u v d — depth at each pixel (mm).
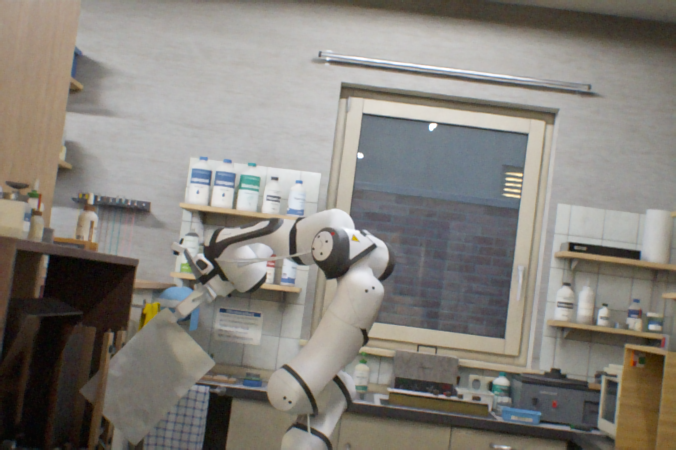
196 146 5463
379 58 5486
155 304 4650
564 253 5191
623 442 4144
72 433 3267
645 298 5396
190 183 5323
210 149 5462
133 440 3150
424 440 4801
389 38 5492
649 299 5396
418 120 5605
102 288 3321
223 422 5378
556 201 5436
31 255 3231
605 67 5476
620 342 5383
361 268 2742
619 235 5416
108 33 5501
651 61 5477
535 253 5555
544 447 4796
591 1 5302
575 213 5424
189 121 5471
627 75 5473
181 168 5457
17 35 2873
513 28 5491
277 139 5463
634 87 5469
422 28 5494
